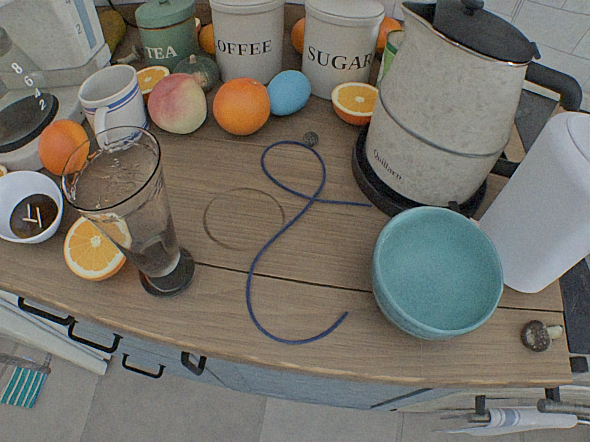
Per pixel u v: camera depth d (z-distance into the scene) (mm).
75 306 324
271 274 364
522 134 543
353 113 457
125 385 1072
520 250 296
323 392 776
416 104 311
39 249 356
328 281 364
